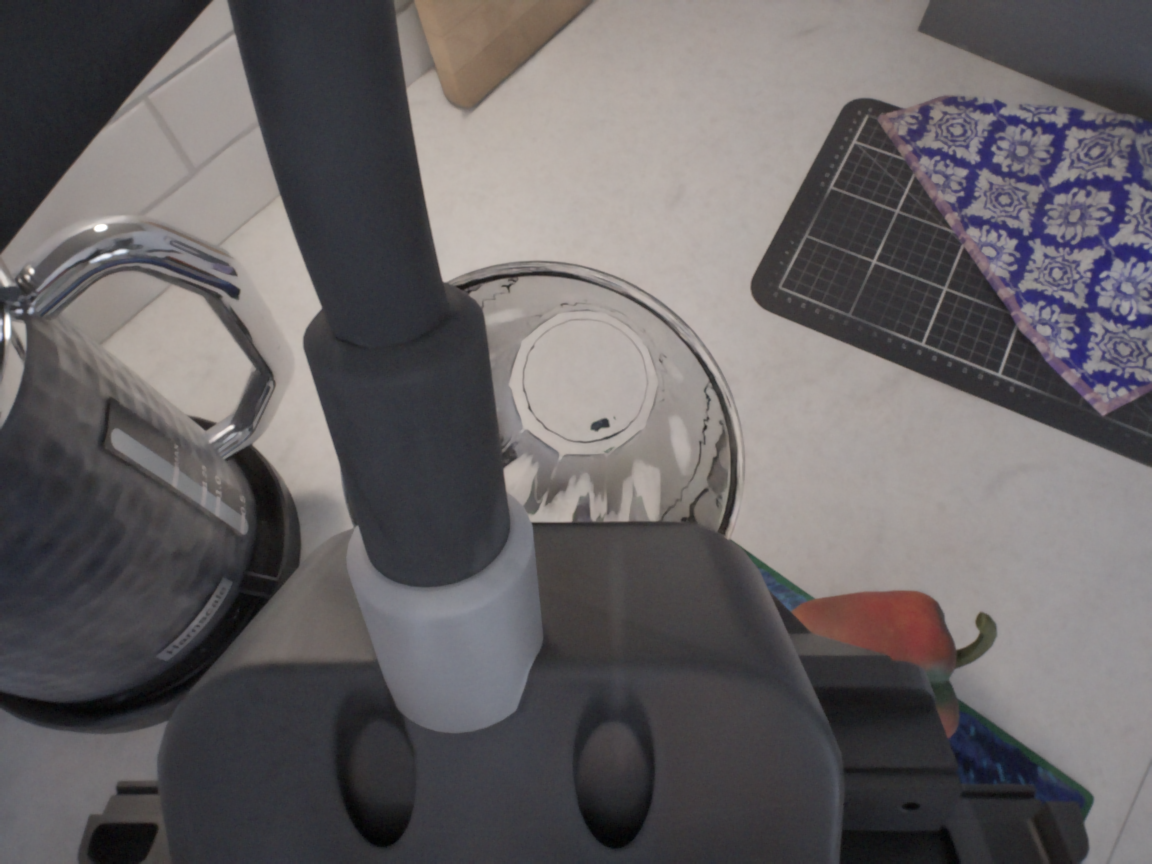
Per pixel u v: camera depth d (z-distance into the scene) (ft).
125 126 1.492
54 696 1.226
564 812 0.172
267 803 0.174
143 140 1.537
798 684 0.169
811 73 2.046
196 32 1.501
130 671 1.234
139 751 1.366
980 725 1.353
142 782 0.483
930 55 2.065
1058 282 1.710
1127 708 1.363
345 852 0.177
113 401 1.028
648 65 2.072
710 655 0.166
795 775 0.168
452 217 1.864
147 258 0.967
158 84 1.504
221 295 1.084
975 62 2.050
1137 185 1.711
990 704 1.370
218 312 1.119
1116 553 1.481
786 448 1.588
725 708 0.164
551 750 0.168
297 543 1.495
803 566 1.482
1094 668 1.393
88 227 0.925
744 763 0.168
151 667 1.262
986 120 1.903
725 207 1.860
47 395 0.906
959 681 1.387
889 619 1.200
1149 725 1.351
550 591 0.196
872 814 0.423
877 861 0.446
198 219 1.747
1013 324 1.692
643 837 0.173
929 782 0.407
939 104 1.941
